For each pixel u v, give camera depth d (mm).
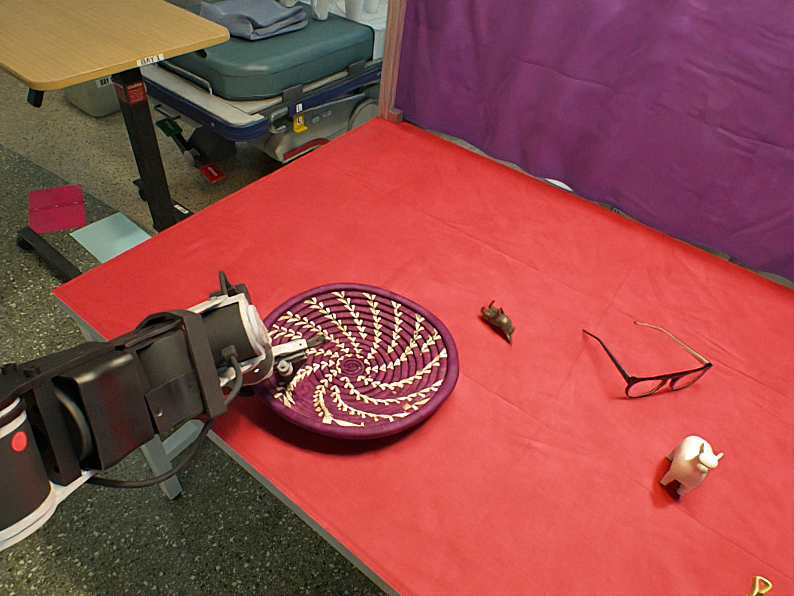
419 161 1151
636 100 941
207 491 1347
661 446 684
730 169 909
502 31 1038
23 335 1647
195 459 1405
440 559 559
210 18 1895
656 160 984
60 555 1210
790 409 748
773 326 870
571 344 800
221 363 469
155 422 372
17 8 1311
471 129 1207
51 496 312
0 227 2000
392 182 1081
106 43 1204
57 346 1628
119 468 1369
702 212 977
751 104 839
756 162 885
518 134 1133
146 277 821
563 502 617
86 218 2083
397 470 627
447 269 899
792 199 883
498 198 1073
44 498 307
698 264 974
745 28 800
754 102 835
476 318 821
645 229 1041
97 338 762
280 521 1309
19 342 1626
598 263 949
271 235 922
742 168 901
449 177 1115
